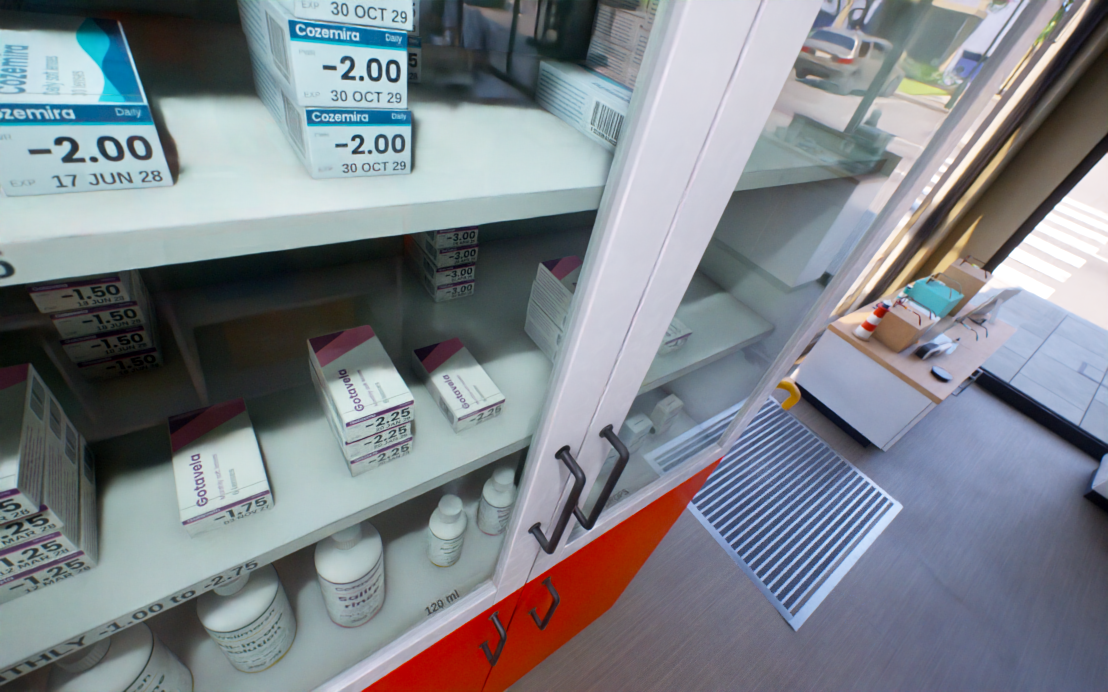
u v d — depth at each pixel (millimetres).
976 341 2491
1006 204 2697
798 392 1180
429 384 488
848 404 2339
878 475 2228
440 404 477
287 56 207
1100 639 1809
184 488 348
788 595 1678
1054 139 2490
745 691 1422
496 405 477
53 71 188
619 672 1390
